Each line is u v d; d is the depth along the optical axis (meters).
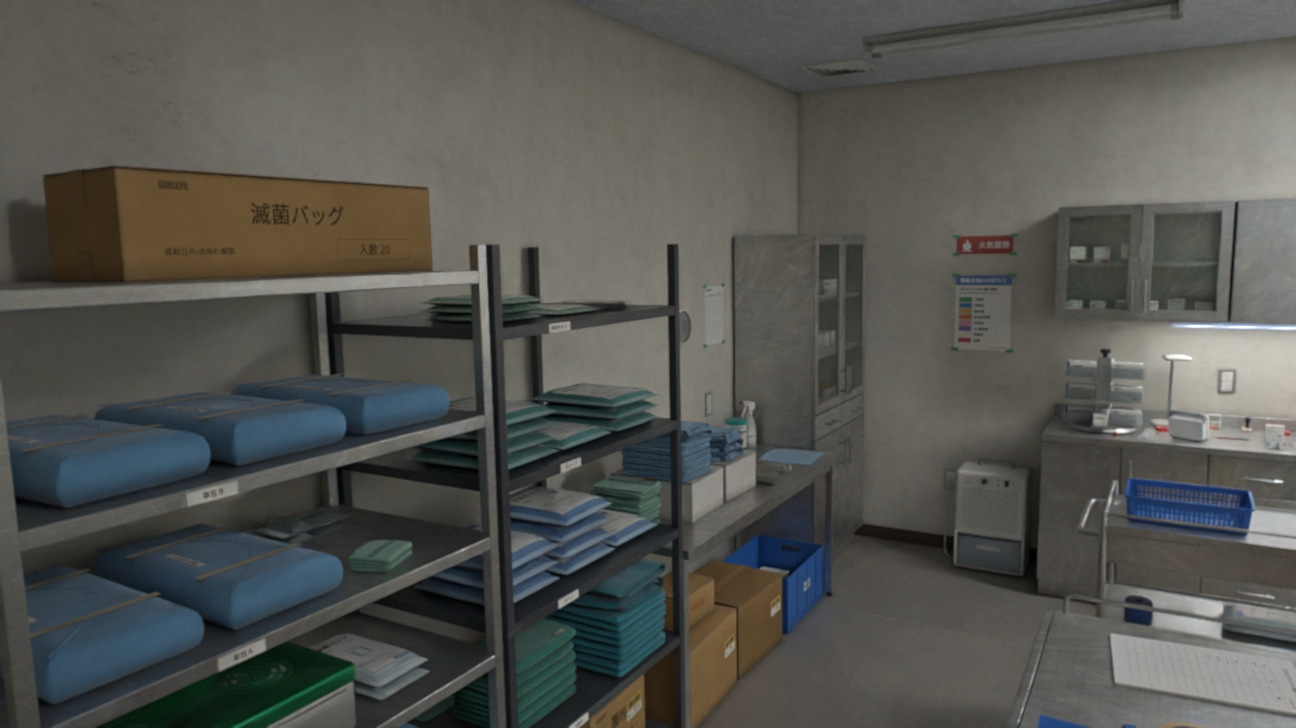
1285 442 3.901
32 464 1.347
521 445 2.296
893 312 5.182
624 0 3.302
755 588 3.791
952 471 5.111
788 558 4.582
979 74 4.789
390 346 2.608
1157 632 1.706
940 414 5.113
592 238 3.494
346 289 1.703
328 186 1.855
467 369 2.902
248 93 2.170
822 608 4.349
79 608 1.507
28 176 1.761
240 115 2.154
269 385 2.023
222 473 1.549
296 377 2.161
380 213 1.974
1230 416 4.365
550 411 2.382
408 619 2.726
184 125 2.033
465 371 2.894
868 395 5.318
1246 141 4.221
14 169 1.739
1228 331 4.349
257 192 1.718
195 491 1.454
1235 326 4.120
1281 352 4.249
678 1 3.329
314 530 2.185
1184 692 1.464
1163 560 2.761
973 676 3.633
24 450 1.371
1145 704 1.440
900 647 3.909
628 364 3.776
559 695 2.546
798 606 4.177
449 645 2.205
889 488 5.321
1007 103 4.735
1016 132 4.729
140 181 1.529
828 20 3.647
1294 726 1.367
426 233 2.093
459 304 2.289
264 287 1.548
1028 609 4.291
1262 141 4.189
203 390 2.105
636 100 3.729
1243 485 3.926
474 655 2.147
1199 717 1.398
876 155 5.123
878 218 5.161
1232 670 1.536
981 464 4.898
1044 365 4.796
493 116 2.953
